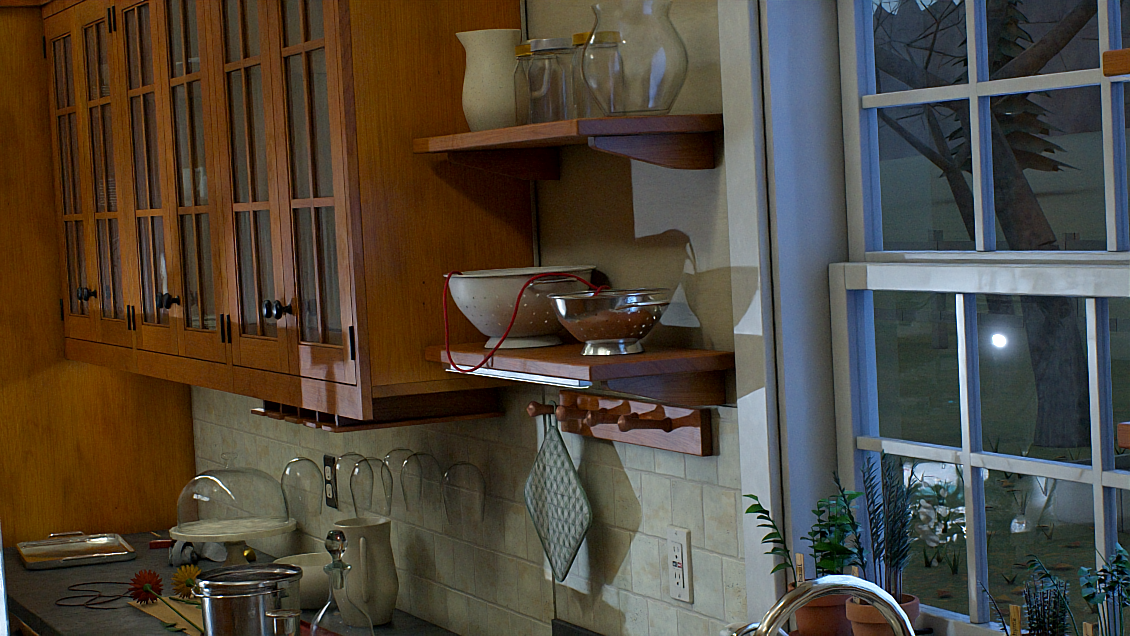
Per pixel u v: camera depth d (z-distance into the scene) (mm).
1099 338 2528
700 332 3222
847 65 3013
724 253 3139
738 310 3074
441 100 3632
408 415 3822
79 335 5471
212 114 4254
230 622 3767
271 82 3903
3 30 5554
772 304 3023
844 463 3031
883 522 2850
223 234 4245
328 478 4774
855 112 3004
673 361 3083
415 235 3620
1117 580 2291
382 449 4468
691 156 3129
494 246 3680
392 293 3605
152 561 5240
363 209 3580
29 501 5616
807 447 3031
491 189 3675
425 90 3620
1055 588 2411
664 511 3350
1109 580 2544
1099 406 2531
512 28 3683
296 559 4610
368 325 3589
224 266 4255
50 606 4700
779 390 3026
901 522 2792
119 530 5717
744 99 3015
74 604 4708
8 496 5593
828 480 3047
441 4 3627
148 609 4592
